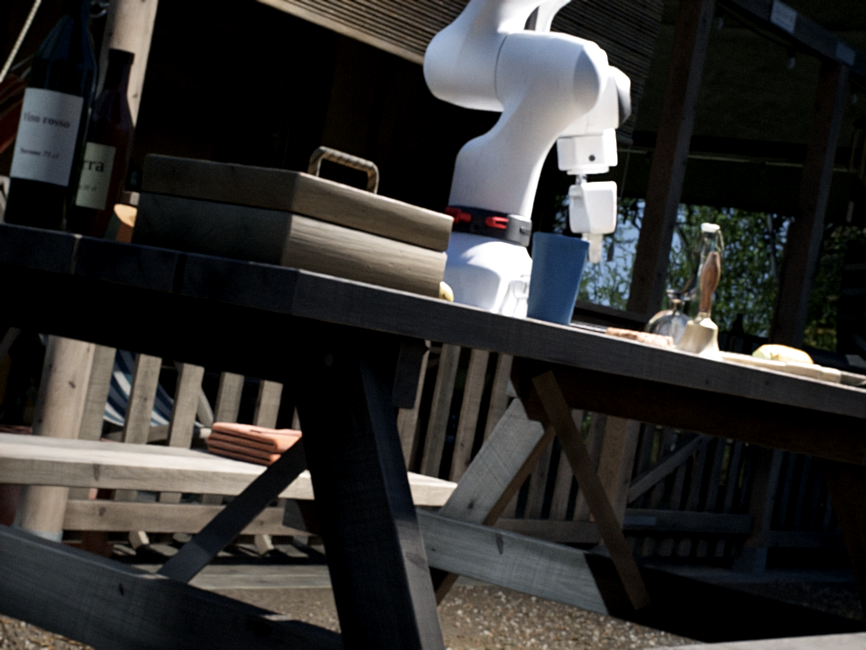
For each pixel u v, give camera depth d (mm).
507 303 2235
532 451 2996
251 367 1779
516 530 5627
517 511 7990
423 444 6404
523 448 3004
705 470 10039
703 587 2725
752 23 9157
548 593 2892
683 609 2741
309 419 1671
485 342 1726
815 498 7539
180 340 1844
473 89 2299
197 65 12043
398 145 9588
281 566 4902
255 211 1596
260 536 5043
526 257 2297
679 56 6108
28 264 1702
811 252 7037
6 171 7485
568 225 10755
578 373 2909
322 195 1608
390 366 1673
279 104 12081
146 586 1830
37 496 3997
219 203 1622
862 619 6129
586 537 5980
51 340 4021
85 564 1889
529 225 2298
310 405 1673
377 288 1581
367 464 1623
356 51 9203
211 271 1555
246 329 1790
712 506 6777
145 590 1830
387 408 1652
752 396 2208
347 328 1657
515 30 2308
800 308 7024
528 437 3001
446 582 3081
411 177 9713
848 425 2616
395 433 1648
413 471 6416
